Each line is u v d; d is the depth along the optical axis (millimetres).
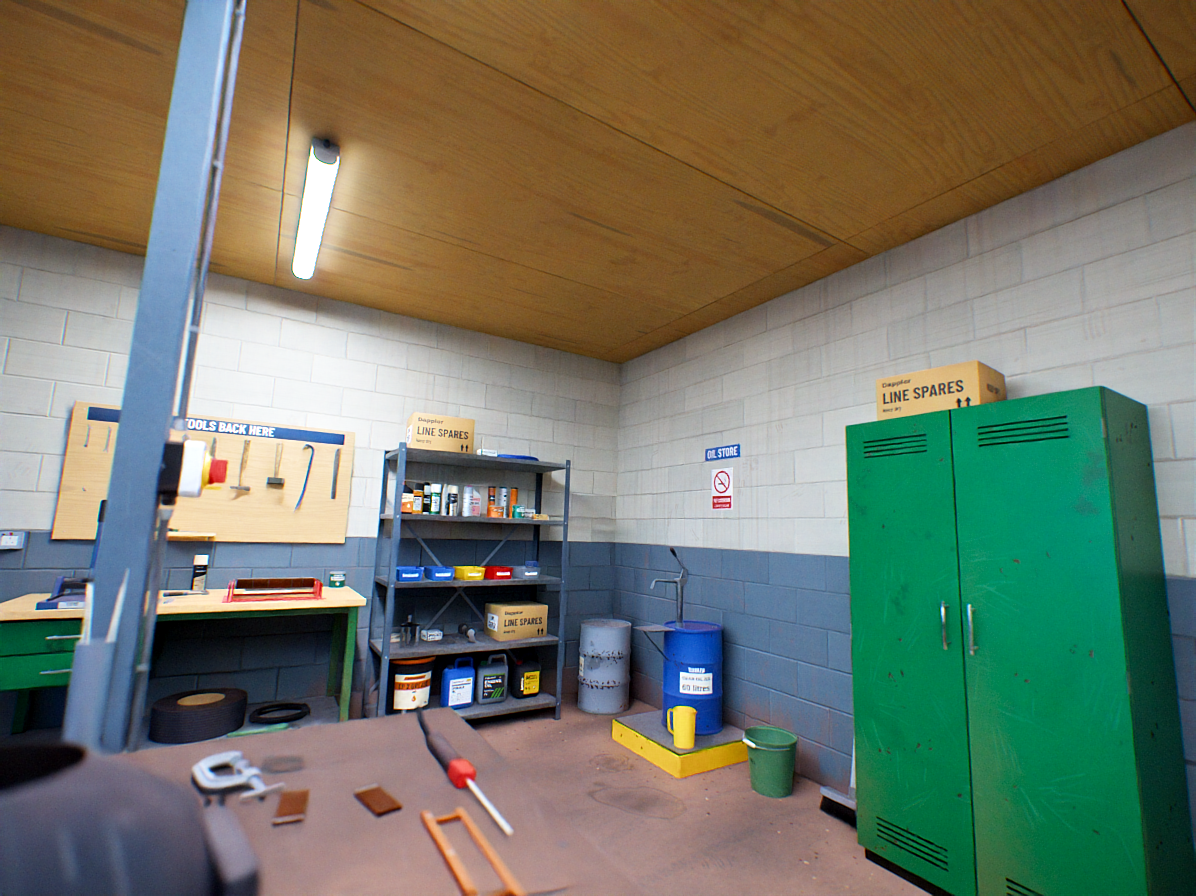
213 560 3262
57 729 2784
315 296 3701
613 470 4849
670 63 1786
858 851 2299
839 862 2217
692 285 3377
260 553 3389
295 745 1119
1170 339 1947
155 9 1653
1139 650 1682
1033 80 1806
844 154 2183
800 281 3279
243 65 1847
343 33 1714
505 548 4242
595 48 1739
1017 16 1589
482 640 3730
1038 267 2310
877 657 2252
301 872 715
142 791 385
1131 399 1886
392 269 3292
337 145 2225
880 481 2318
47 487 2911
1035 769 1775
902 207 2518
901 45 1694
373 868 728
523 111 2012
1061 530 1782
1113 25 1607
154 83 1936
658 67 1803
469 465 4049
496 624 3793
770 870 2149
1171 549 1891
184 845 381
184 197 1268
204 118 1305
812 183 2368
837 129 2051
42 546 2879
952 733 1990
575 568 4549
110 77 1916
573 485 4618
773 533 3344
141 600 1161
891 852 2127
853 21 1621
